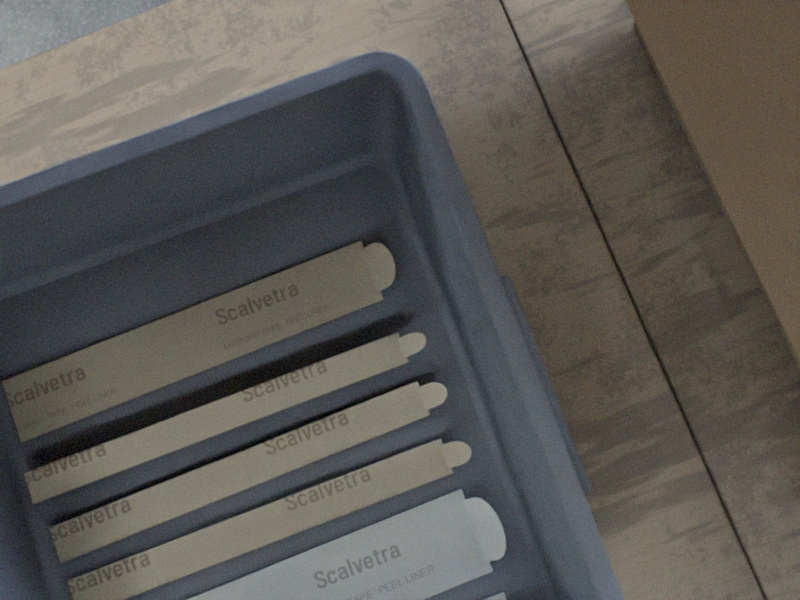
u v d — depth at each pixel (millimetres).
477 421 448
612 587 345
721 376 454
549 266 463
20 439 449
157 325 454
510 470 439
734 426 450
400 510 442
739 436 450
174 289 459
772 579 440
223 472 442
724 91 375
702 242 463
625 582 441
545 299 461
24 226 395
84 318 457
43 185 370
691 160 469
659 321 458
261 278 459
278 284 456
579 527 348
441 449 442
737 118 373
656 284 461
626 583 441
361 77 376
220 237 462
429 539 438
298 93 373
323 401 450
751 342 456
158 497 441
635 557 442
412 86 373
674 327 458
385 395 446
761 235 389
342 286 456
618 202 467
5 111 478
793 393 452
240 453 443
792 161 350
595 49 479
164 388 452
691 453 449
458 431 447
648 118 473
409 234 461
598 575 345
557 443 352
